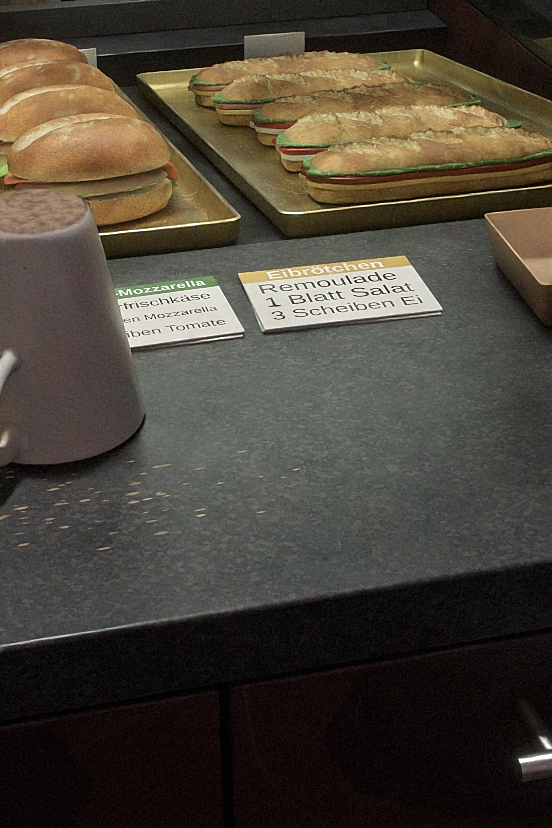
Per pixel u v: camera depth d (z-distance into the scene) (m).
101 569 0.687
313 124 1.162
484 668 0.715
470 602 0.691
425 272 0.941
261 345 0.863
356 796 0.736
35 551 0.699
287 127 1.237
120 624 0.654
